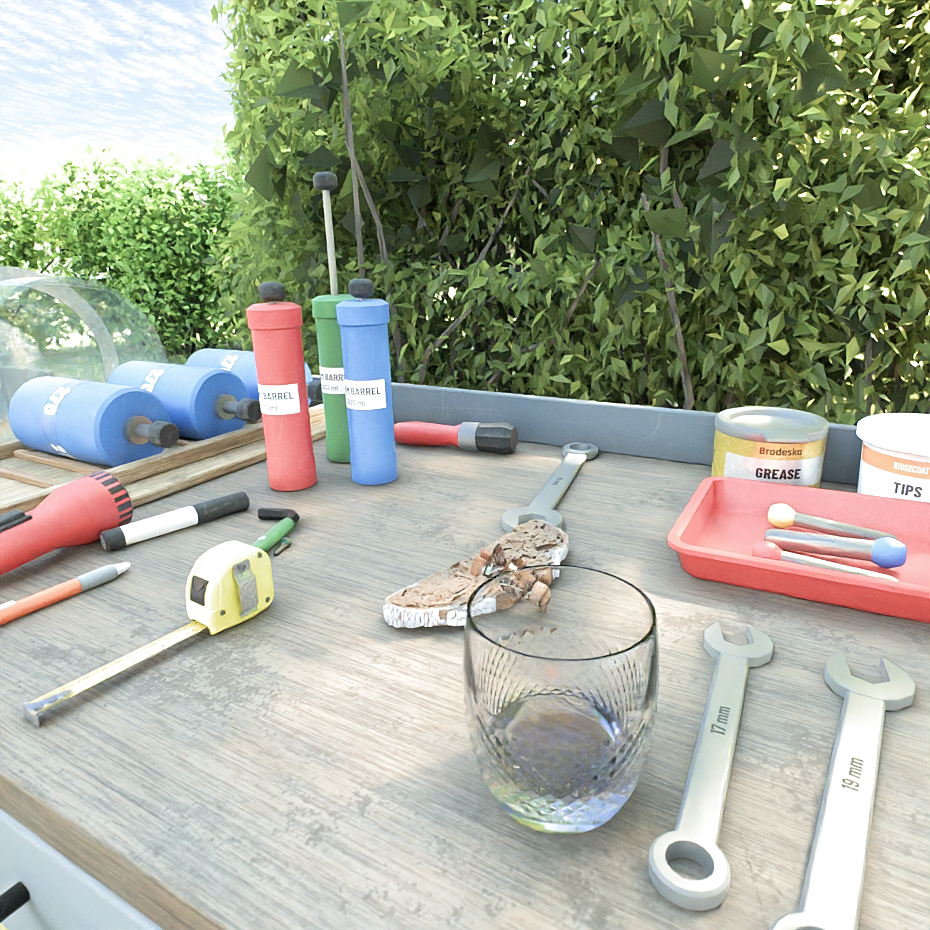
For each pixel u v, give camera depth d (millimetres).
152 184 6378
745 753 339
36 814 331
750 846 288
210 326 7097
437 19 2167
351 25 2435
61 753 354
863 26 1788
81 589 519
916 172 1671
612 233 2199
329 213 747
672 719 365
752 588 493
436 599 468
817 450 630
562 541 548
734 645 416
